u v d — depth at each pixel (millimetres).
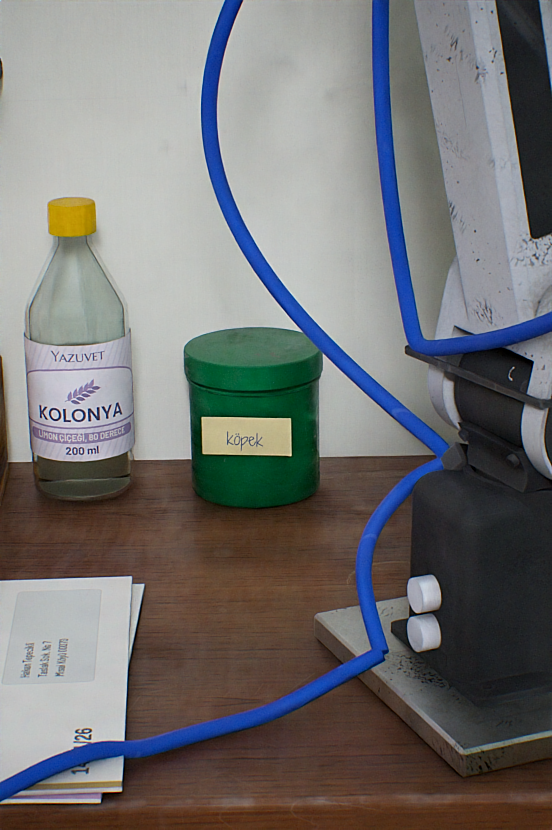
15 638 975
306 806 840
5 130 1177
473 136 839
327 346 940
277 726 900
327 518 1136
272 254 1202
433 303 1213
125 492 1180
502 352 891
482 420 898
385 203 906
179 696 930
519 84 822
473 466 919
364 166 1186
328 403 1232
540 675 906
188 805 840
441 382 917
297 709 916
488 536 880
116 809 840
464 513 880
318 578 1056
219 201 949
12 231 1197
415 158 1185
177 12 1157
